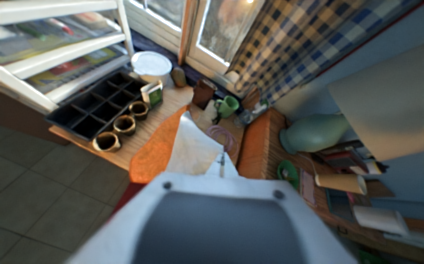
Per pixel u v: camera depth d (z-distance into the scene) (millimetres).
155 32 506
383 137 181
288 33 214
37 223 525
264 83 451
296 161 435
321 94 408
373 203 904
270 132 435
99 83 331
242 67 427
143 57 409
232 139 540
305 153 494
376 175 652
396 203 792
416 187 597
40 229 522
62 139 670
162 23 468
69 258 526
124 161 321
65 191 629
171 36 500
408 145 169
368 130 192
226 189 61
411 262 1391
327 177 399
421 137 154
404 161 487
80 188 668
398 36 223
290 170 371
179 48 510
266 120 493
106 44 329
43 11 184
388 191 705
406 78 154
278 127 478
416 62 150
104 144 300
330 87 260
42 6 180
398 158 488
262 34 319
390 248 1111
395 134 170
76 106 280
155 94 382
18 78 198
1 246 443
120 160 317
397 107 161
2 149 568
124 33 364
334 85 255
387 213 399
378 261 1409
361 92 199
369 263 1465
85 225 609
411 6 187
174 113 451
